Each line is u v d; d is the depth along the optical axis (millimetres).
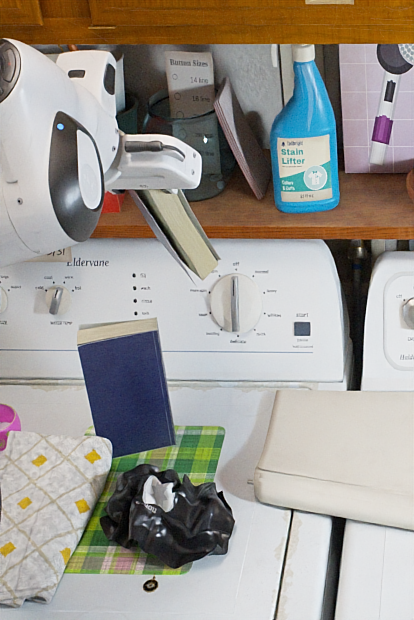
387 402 1604
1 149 1010
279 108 1733
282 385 1672
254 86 1715
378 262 1632
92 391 1472
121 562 1383
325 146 1548
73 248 1649
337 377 1667
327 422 1567
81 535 1410
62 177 1018
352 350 1753
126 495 1412
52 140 1024
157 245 1645
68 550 1378
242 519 1441
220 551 1379
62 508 1413
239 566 1377
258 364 1670
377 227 1568
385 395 1619
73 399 1646
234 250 1640
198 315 1660
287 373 1671
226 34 1323
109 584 1356
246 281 1638
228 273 1647
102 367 1458
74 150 1031
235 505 1462
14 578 1333
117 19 1304
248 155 1624
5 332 1676
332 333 1657
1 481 1454
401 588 1346
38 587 1323
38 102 1018
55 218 1022
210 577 1363
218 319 1650
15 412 1571
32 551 1358
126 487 1413
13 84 996
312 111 1520
